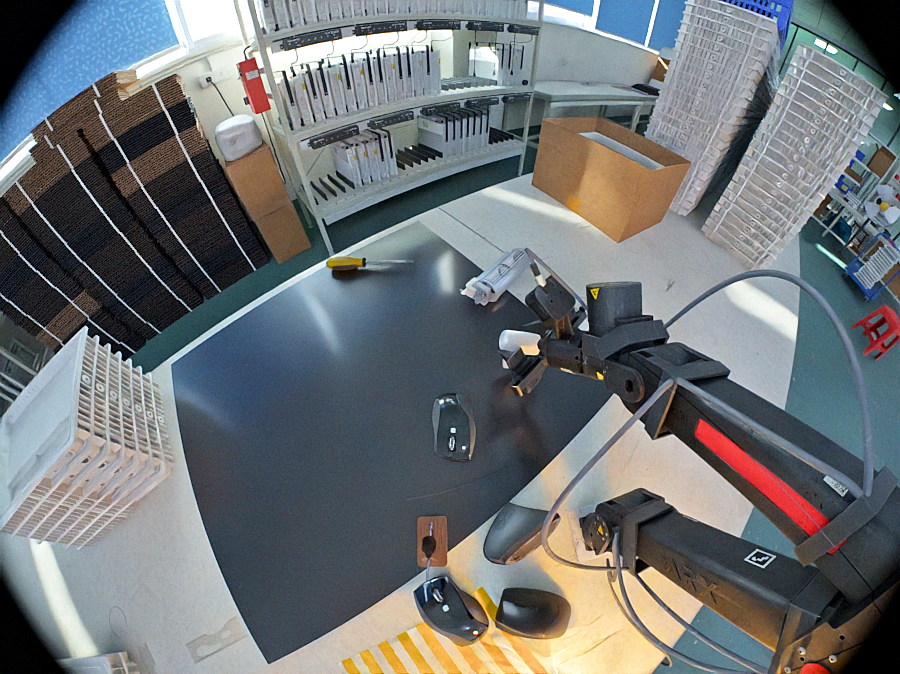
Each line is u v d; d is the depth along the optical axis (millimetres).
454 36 1556
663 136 757
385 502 402
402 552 361
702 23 406
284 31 748
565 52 2434
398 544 368
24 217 489
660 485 401
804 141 377
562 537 371
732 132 595
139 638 208
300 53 1294
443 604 305
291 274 1722
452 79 1649
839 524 57
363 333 575
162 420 441
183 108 846
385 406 490
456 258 697
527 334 449
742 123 653
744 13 297
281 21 745
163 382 508
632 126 3211
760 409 133
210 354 548
